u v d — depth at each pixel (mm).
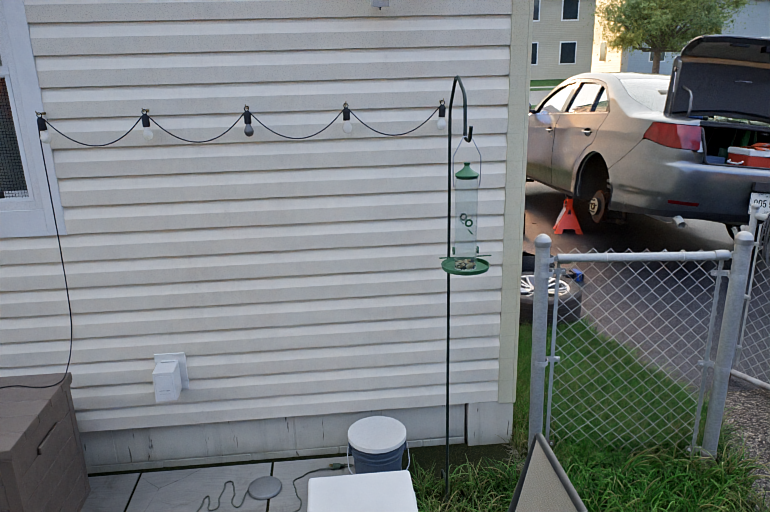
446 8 2414
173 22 2343
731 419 3196
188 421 2843
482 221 2700
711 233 6389
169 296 2654
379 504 2092
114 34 2326
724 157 5369
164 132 2449
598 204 5657
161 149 2477
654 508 2424
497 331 2862
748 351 3902
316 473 2859
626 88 5549
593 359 3757
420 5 2401
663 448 2949
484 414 2991
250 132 2417
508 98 2544
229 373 2791
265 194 2563
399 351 2844
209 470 2898
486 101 2538
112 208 2528
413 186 2615
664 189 4731
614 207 5292
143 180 2505
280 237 2625
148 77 2382
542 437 1499
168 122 2446
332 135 2518
